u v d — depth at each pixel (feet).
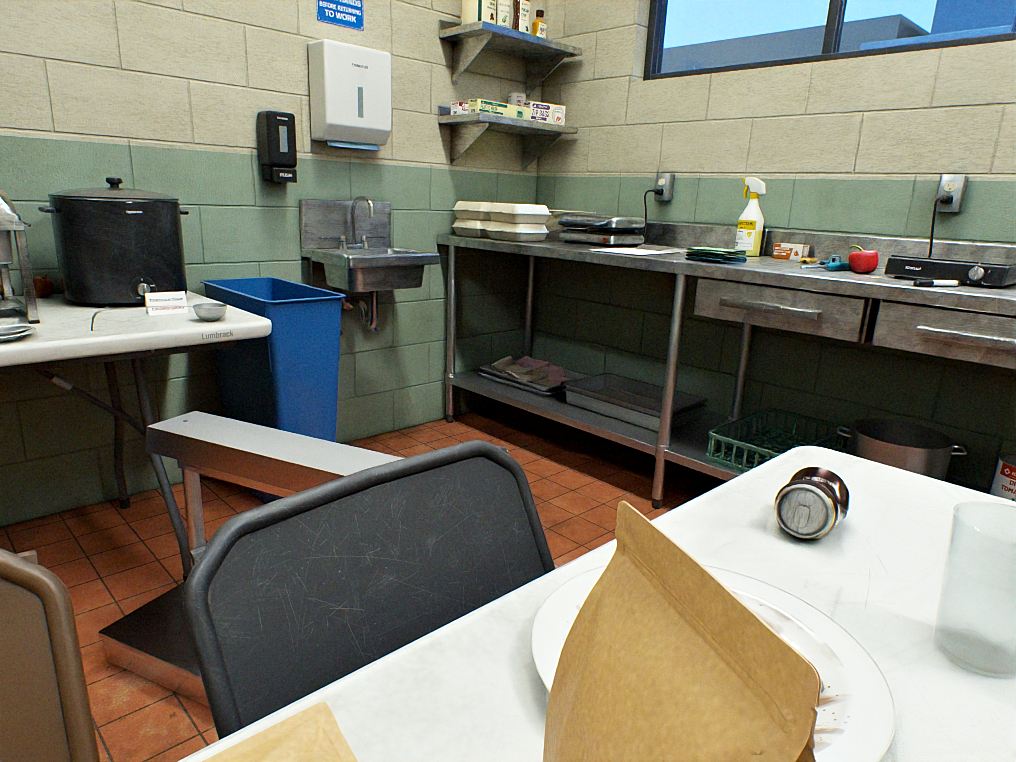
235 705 1.974
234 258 8.095
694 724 0.796
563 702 1.054
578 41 10.203
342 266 7.978
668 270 7.286
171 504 6.060
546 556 2.953
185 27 7.174
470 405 11.411
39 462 7.165
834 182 7.900
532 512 2.964
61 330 5.203
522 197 11.137
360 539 2.431
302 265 8.721
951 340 5.390
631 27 9.509
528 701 1.573
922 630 1.907
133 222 6.093
